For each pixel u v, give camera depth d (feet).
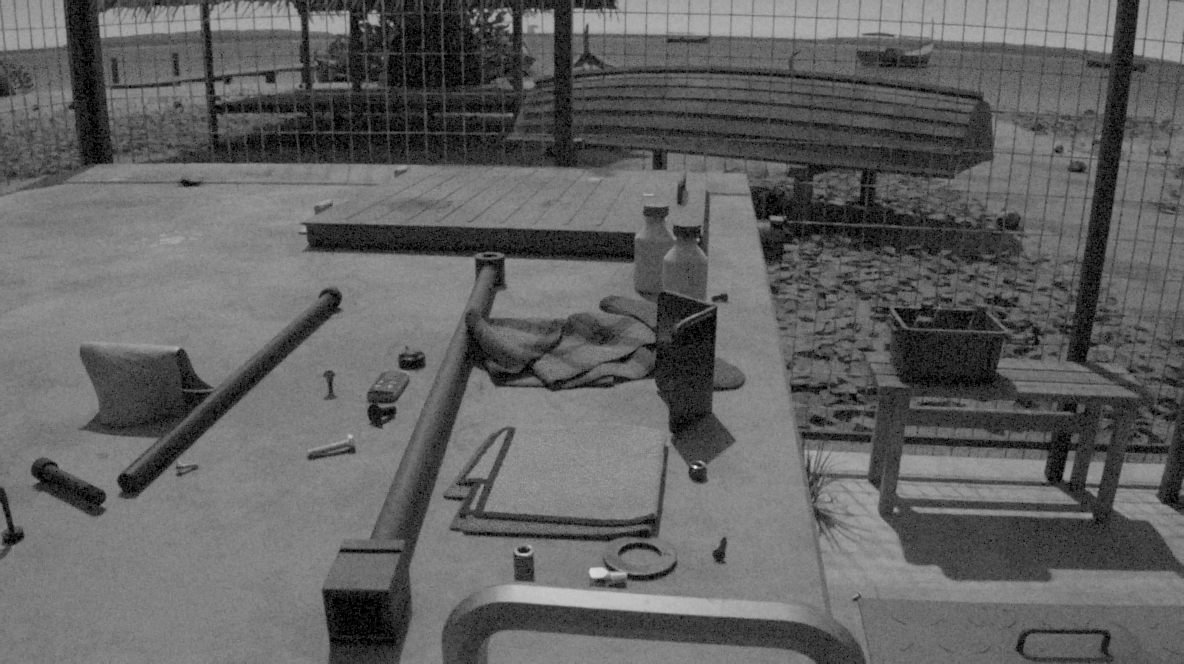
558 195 6.141
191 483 2.532
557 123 8.547
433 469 2.662
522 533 2.313
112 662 1.768
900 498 8.871
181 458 2.680
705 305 3.004
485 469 2.603
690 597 1.616
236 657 1.815
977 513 8.570
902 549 7.970
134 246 5.358
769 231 7.767
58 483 2.418
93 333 3.782
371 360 3.525
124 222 6.056
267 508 2.414
